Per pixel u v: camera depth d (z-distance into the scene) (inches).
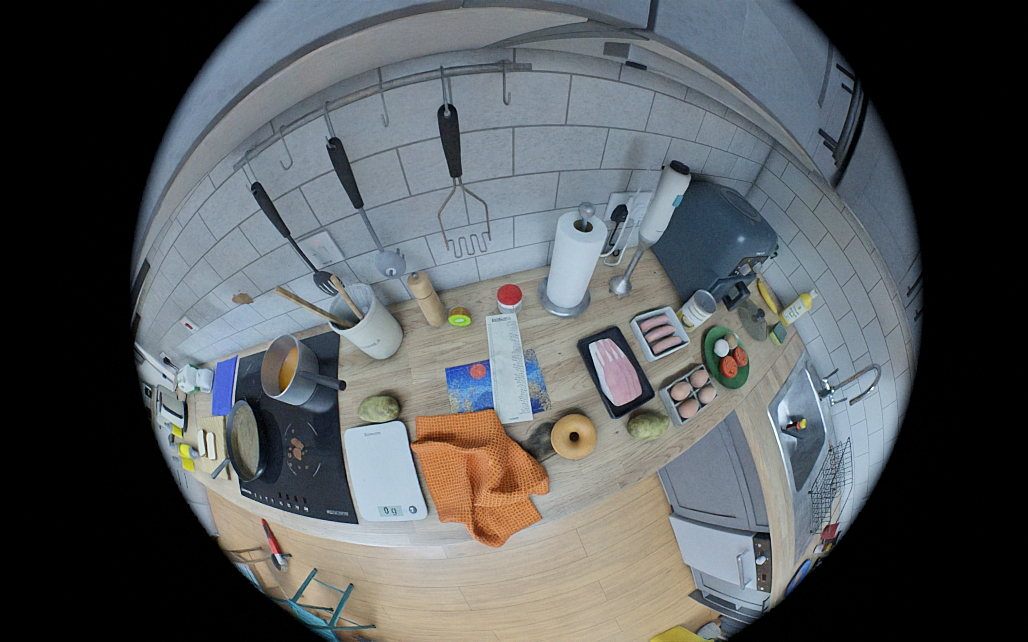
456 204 16.95
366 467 13.38
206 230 6.14
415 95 9.51
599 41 3.85
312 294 17.60
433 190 15.27
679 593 16.44
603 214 22.97
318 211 12.29
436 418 17.15
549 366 20.37
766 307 24.85
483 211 18.37
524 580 25.78
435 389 18.68
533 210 19.95
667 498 36.13
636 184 20.65
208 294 9.24
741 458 17.57
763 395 17.43
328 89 6.62
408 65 7.82
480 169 15.24
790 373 18.35
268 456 10.99
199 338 10.47
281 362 16.80
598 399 18.68
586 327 22.70
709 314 19.08
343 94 7.40
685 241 22.59
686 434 16.34
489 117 12.27
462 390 18.70
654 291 25.57
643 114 14.23
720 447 21.35
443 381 19.14
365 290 17.62
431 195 15.54
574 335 22.18
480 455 15.40
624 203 21.97
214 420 9.06
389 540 10.22
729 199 17.70
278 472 10.45
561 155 16.16
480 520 12.41
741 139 17.38
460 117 11.68
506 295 21.61
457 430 16.64
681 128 15.75
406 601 16.96
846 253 11.12
